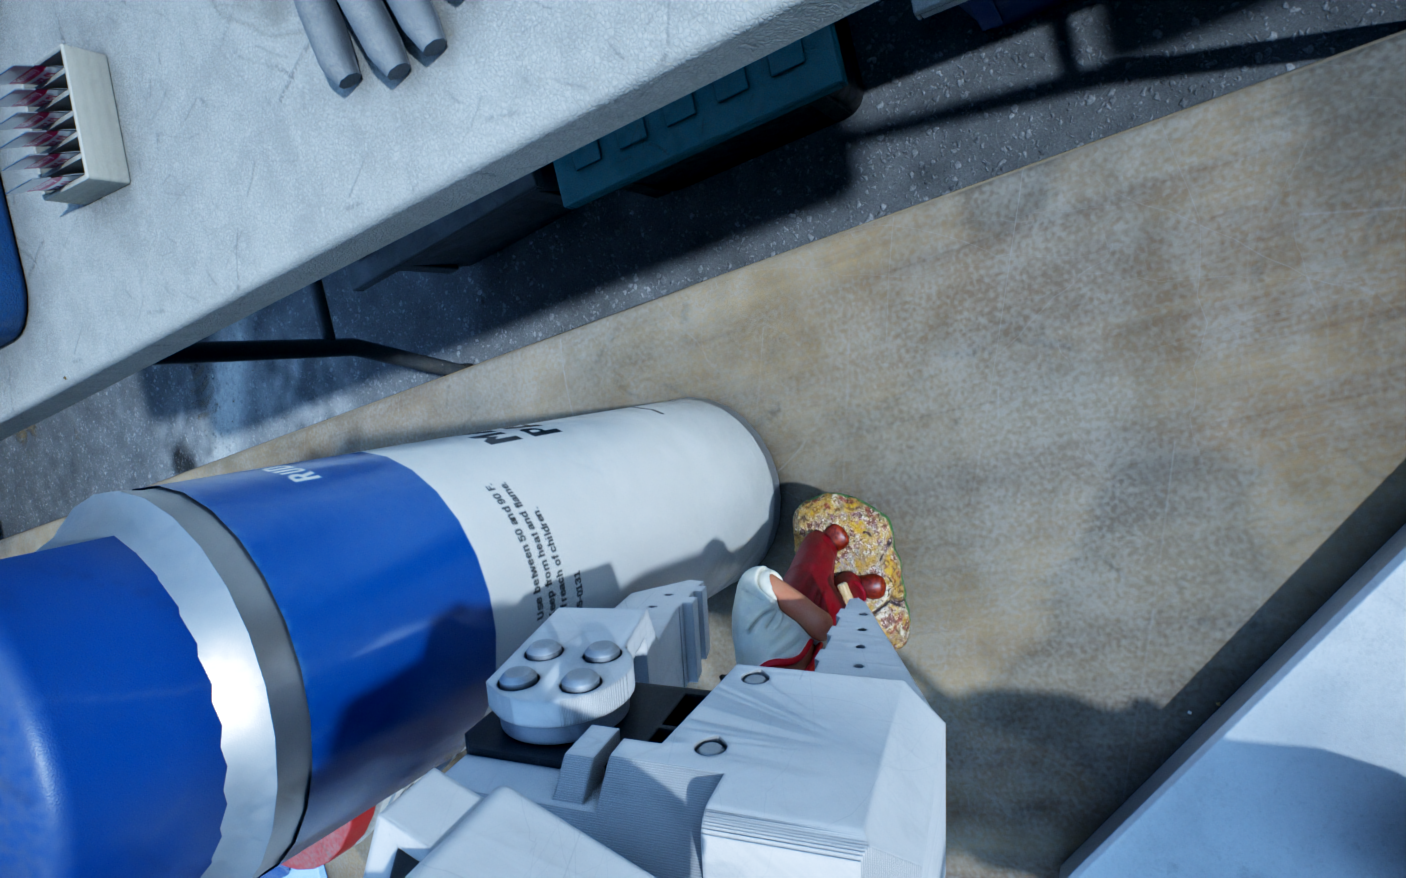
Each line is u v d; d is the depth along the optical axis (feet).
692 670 0.620
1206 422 0.729
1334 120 0.659
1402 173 0.644
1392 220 0.650
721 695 0.403
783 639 0.611
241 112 1.581
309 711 0.408
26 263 2.036
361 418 1.246
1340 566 0.697
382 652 0.448
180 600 0.388
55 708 0.332
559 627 0.470
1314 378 0.688
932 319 0.830
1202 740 0.734
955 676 0.868
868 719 0.372
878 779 0.327
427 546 0.497
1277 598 0.722
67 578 0.367
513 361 1.092
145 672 0.362
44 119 1.720
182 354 3.157
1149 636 0.775
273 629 0.401
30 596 0.351
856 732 0.362
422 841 0.244
